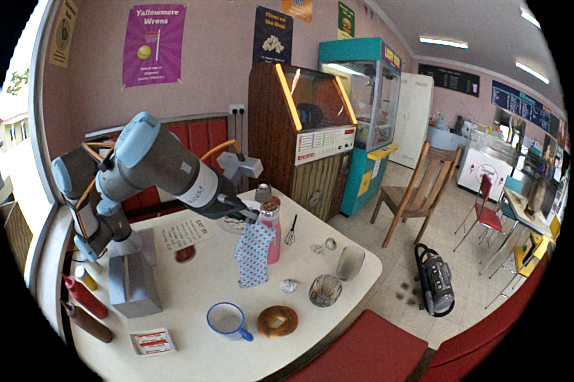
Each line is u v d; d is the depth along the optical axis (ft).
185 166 0.611
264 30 4.166
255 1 3.658
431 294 2.171
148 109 3.107
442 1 3.732
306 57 5.395
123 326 0.549
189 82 3.523
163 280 1.216
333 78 5.052
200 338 0.778
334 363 0.981
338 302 1.214
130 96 2.742
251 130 4.641
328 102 5.402
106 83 2.261
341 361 0.993
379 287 3.204
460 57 8.643
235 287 1.343
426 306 2.023
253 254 1.345
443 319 1.645
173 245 1.681
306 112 3.971
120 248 1.183
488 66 6.625
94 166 0.782
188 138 3.725
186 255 1.595
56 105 1.191
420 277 2.847
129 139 0.413
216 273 1.461
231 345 0.782
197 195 0.690
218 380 0.439
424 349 0.723
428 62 12.565
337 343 1.264
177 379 0.319
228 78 4.091
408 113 10.068
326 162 4.344
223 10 3.299
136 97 2.842
